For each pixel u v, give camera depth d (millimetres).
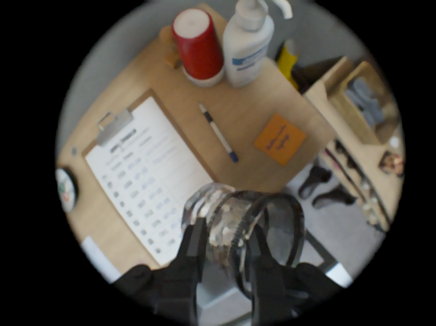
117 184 303
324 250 402
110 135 292
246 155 300
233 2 358
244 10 141
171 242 305
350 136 726
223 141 290
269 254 80
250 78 274
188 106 300
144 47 299
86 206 311
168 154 299
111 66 274
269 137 296
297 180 1197
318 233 1207
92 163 303
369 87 668
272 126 295
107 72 278
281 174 300
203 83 279
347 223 1200
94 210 311
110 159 302
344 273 334
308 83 1151
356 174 934
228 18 406
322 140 296
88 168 305
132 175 302
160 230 304
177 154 299
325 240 1208
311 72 1041
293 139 296
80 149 307
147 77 299
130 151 300
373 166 728
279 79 294
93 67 241
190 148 299
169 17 279
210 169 303
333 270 334
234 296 1241
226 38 174
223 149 301
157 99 297
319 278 59
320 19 664
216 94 298
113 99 302
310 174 1166
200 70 241
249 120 298
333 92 662
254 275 65
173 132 298
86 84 256
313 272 61
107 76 285
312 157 298
